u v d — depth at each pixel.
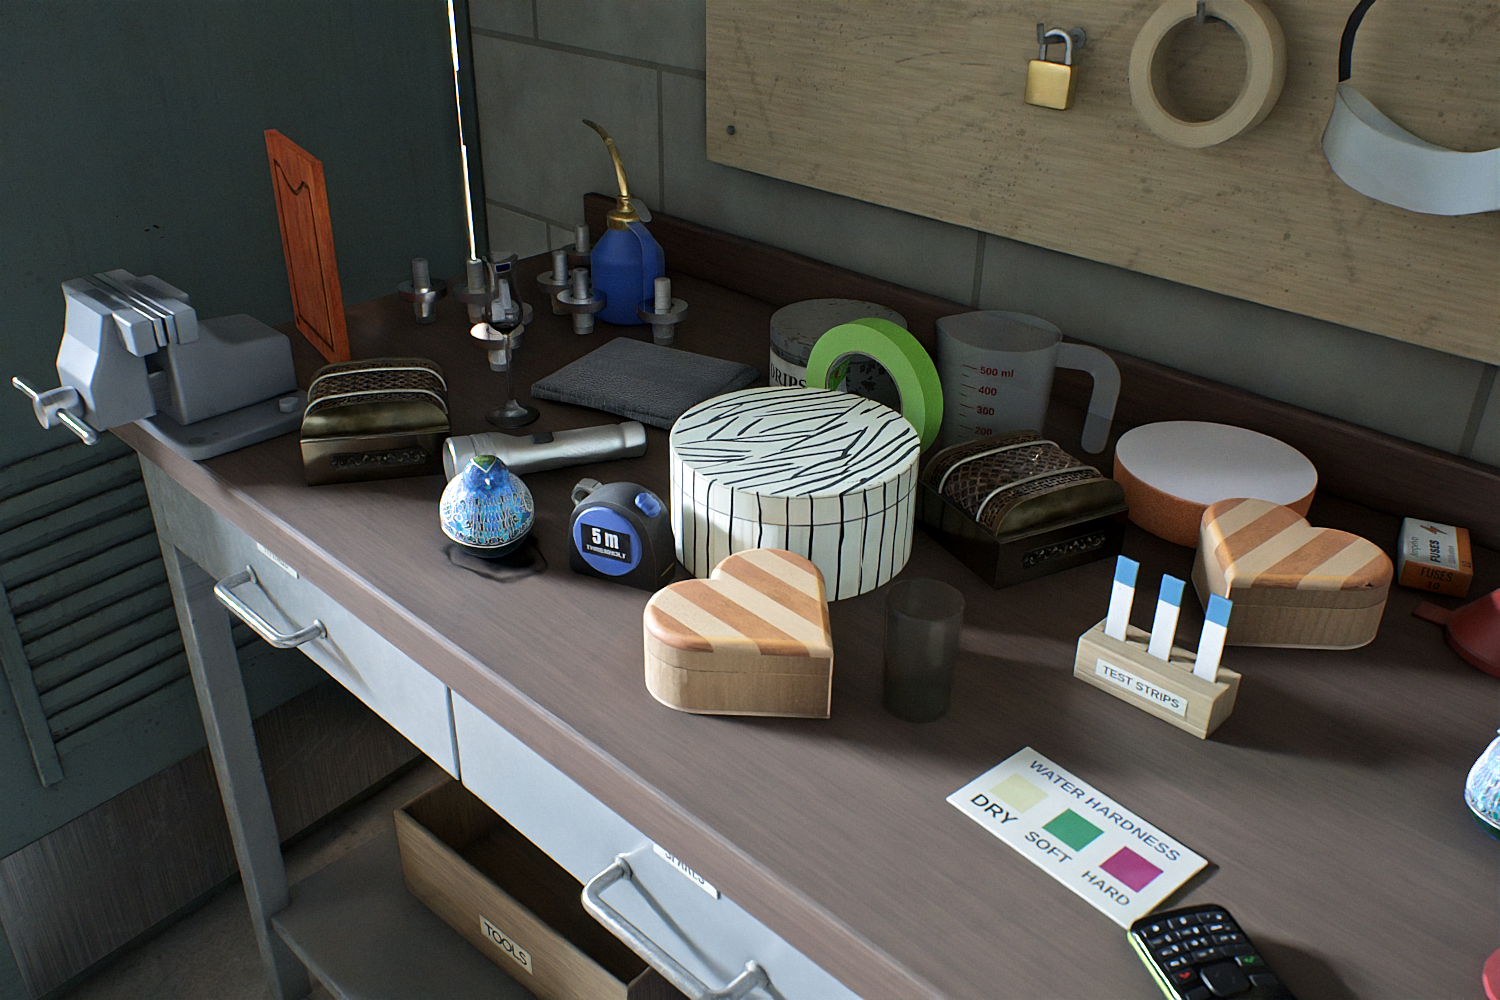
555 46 1.540
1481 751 0.745
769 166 1.331
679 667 0.753
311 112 1.543
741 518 0.852
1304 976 0.599
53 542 1.449
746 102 1.324
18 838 1.529
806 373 1.065
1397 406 0.981
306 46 1.511
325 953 1.478
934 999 0.589
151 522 1.542
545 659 0.815
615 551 0.876
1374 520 0.988
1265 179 0.973
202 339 1.060
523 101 1.621
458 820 1.588
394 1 1.587
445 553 0.927
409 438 1.015
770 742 0.745
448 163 1.731
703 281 1.465
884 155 1.221
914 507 0.918
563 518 0.976
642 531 0.862
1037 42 1.068
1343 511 1.001
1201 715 0.747
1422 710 0.779
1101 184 1.071
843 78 1.224
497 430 1.111
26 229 1.323
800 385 1.131
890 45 1.173
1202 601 0.877
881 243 1.287
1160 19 0.944
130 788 1.633
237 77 1.455
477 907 1.444
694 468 0.867
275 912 1.530
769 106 1.303
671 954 0.810
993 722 0.764
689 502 0.881
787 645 0.743
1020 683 0.798
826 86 1.242
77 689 1.524
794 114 1.283
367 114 1.606
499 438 1.002
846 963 0.629
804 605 0.778
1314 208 0.954
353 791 1.953
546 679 0.796
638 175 1.513
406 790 2.015
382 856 1.615
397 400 1.010
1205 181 1.006
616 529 0.867
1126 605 0.779
